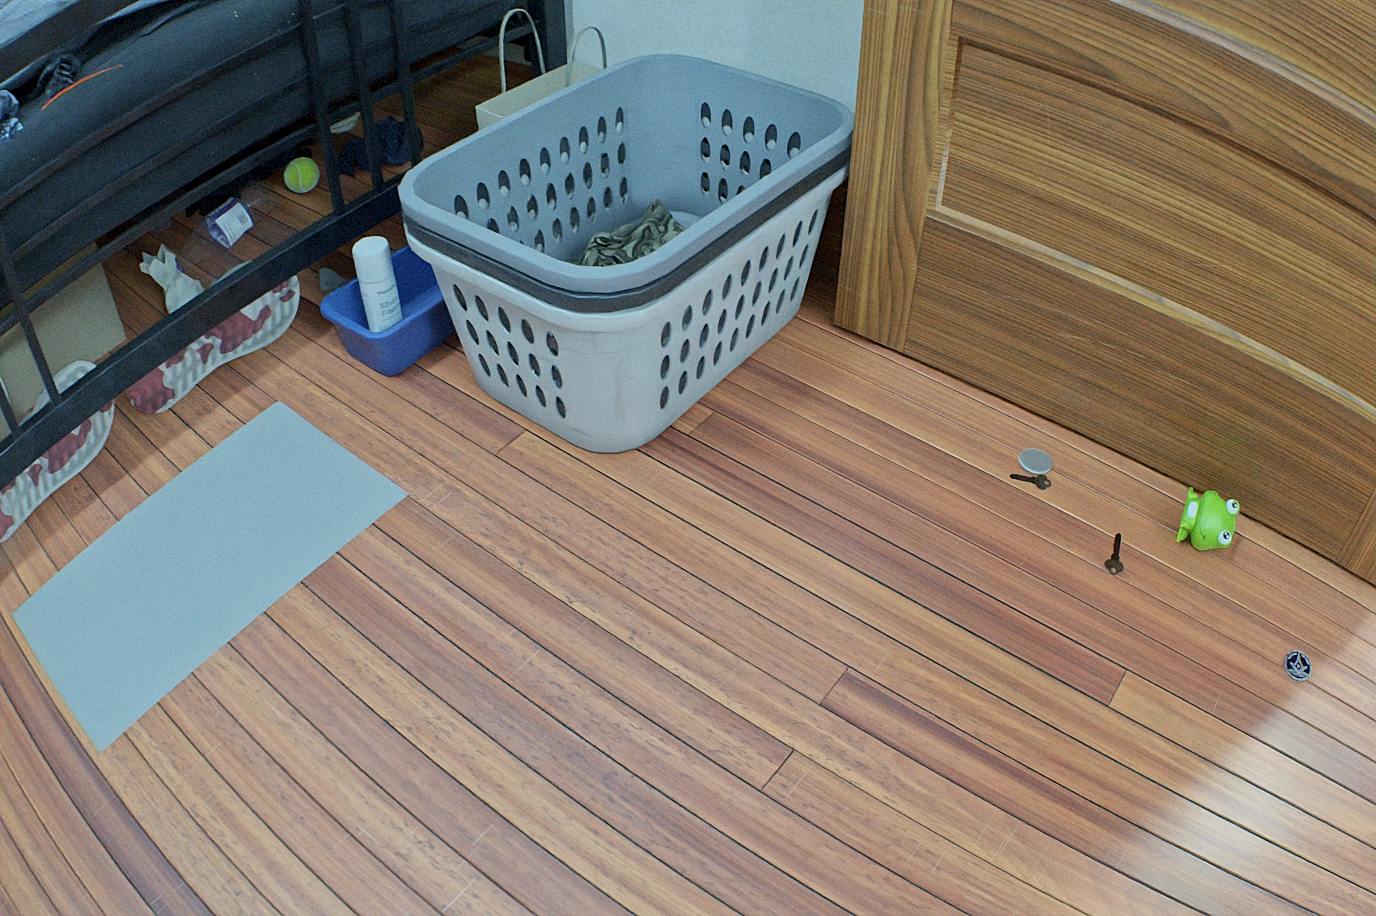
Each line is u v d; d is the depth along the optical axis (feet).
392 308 4.372
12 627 3.376
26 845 2.673
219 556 3.698
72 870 2.651
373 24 4.133
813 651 3.434
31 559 3.643
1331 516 3.505
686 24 4.625
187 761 3.045
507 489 3.969
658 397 3.965
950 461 4.082
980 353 4.249
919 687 3.322
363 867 2.828
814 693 3.314
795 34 4.292
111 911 2.569
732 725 3.230
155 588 3.571
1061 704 3.249
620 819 2.986
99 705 3.164
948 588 3.620
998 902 2.745
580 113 4.420
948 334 4.296
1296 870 2.650
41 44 2.687
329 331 4.702
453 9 4.410
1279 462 3.566
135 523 3.808
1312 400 3.314
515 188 4.282
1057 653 3.401
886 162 3.970
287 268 4.298
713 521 3.855
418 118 6.265
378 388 4.400
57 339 4.329
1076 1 3.050
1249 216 3.138
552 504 3.915
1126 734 3.146
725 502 3.924
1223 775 2.986
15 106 3.081
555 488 3.974
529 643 3.456
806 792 3.052
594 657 3.418
